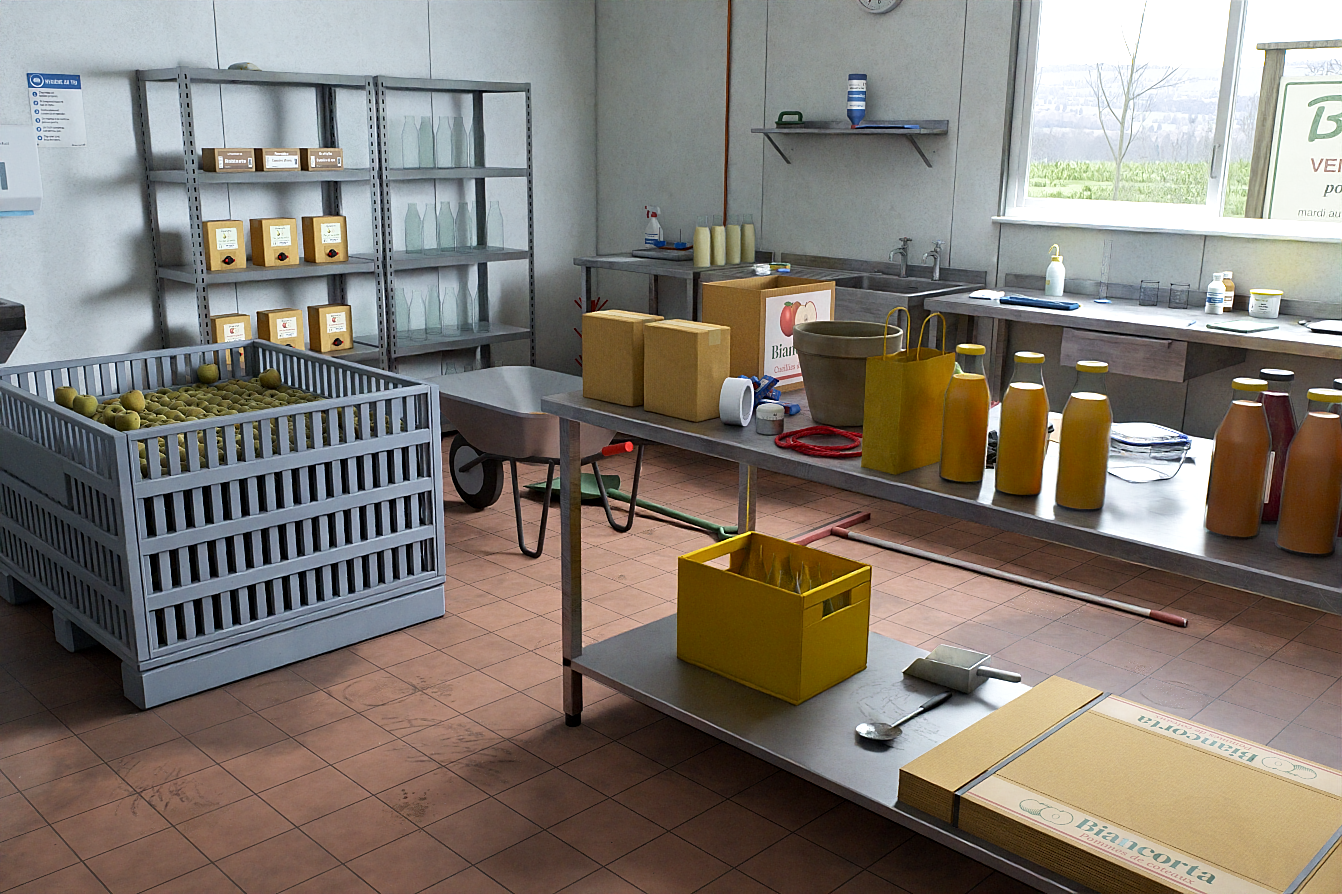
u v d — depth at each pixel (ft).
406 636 12.534
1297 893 6.888
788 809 9.361
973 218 17.994
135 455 10.371
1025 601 13.630
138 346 18.015
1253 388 6.354
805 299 10.196
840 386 8.851
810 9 19.434
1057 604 13.549
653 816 9.249
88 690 11.259
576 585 10.338
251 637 11.435
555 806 9.376
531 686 11.418
